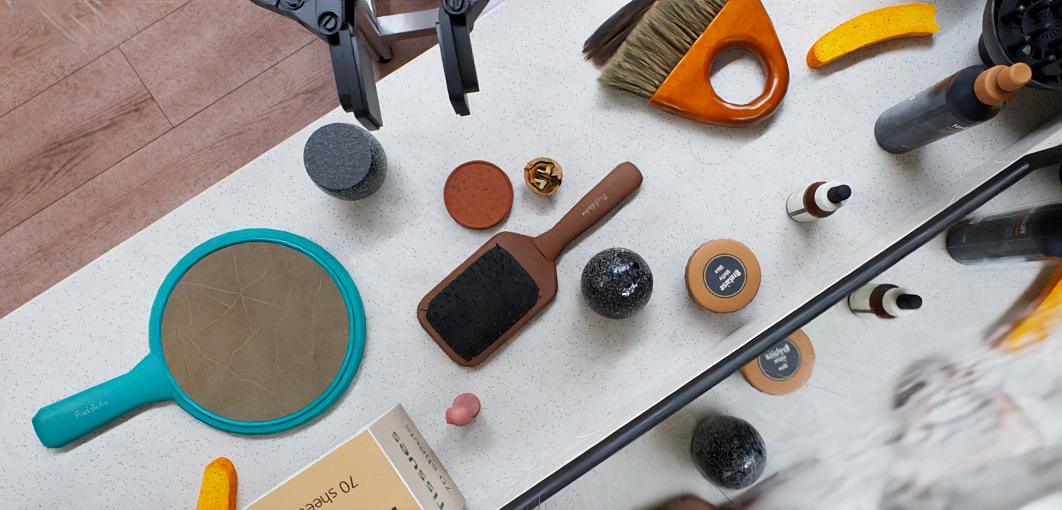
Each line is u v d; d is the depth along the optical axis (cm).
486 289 64.8
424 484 58.0
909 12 67.5
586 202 66.0
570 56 67.3
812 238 68.7
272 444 65.5
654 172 67.8
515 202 67.0
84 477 64.5
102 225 141.6
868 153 69.1
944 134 60.5
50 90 141.0
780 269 68.5
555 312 67.2
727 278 64.1
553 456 65.3
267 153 65.6
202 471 65.2
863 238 69.0
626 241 67.6
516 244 65.8
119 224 141.8
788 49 68.6
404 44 145.3
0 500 64.1
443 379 66.5
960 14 69.7
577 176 67.3
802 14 68.7
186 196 142.6
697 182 68.0
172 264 65.0
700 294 64.0
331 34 32.5
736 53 68.3
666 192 67.8
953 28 69.6
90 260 141.5
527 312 65.8
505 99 66.9
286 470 65.6
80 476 64.5
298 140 65.7
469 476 66.7
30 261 140.8
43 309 64.3
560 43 67.2
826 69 68.8
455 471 66.6
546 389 67.1
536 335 67.1
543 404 67.1
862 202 69.0
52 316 64.4
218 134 143.0
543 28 67.1
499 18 66.9
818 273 68.7
